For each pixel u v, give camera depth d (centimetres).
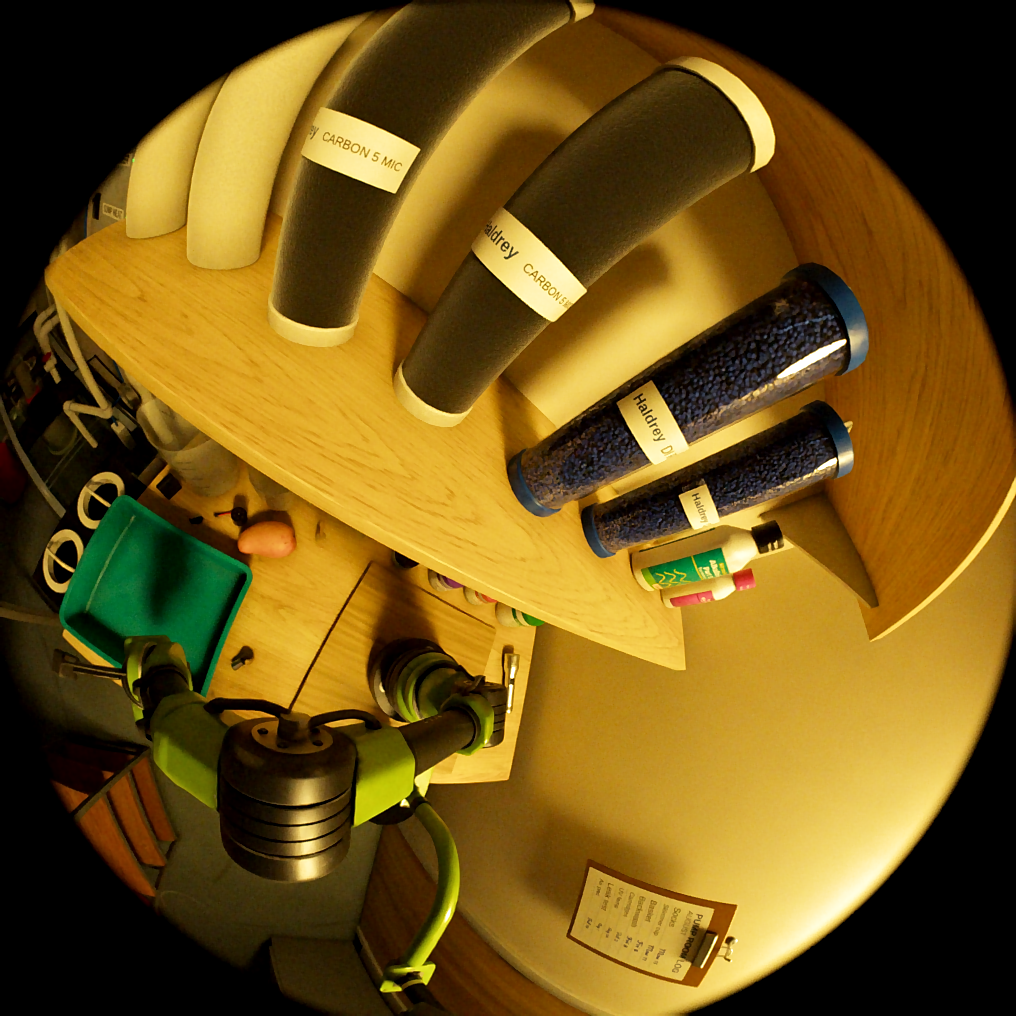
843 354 5.3
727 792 23.4
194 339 7.1
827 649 23.4
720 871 13.5
